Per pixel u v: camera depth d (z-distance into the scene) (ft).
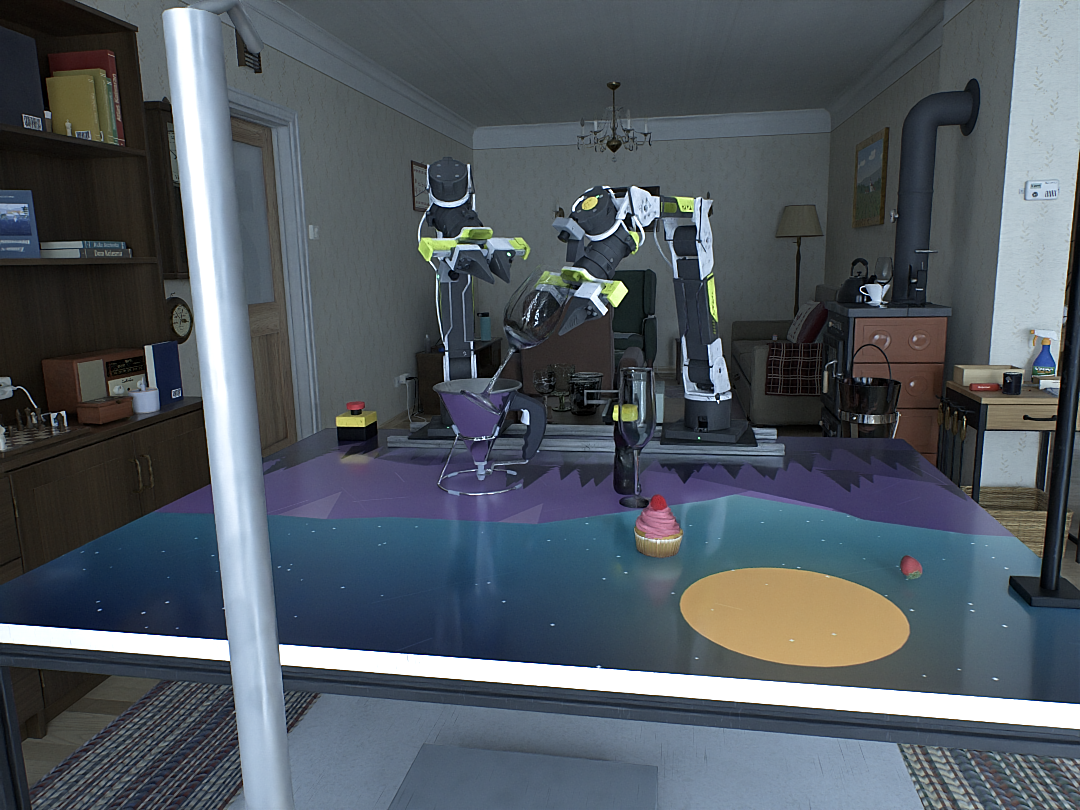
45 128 7.810
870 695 2.308
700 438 5.042
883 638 2.600
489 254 4.040
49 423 7.876
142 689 7.548
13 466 6.429
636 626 2.724
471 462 4.962
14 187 8.143
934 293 13.378
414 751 5.286
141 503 7.940
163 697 7.375
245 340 1.102
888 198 17.803
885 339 11.762
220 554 1.148
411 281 20.501
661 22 14.826
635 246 3.974
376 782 4.981
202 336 1.079
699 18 14.630
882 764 5.038
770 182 25.154
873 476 4.448
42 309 8.517
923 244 12.086
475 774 4.470
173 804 5.909
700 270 4.741
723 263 25.870
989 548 3.350
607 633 2.679
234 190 1.073
